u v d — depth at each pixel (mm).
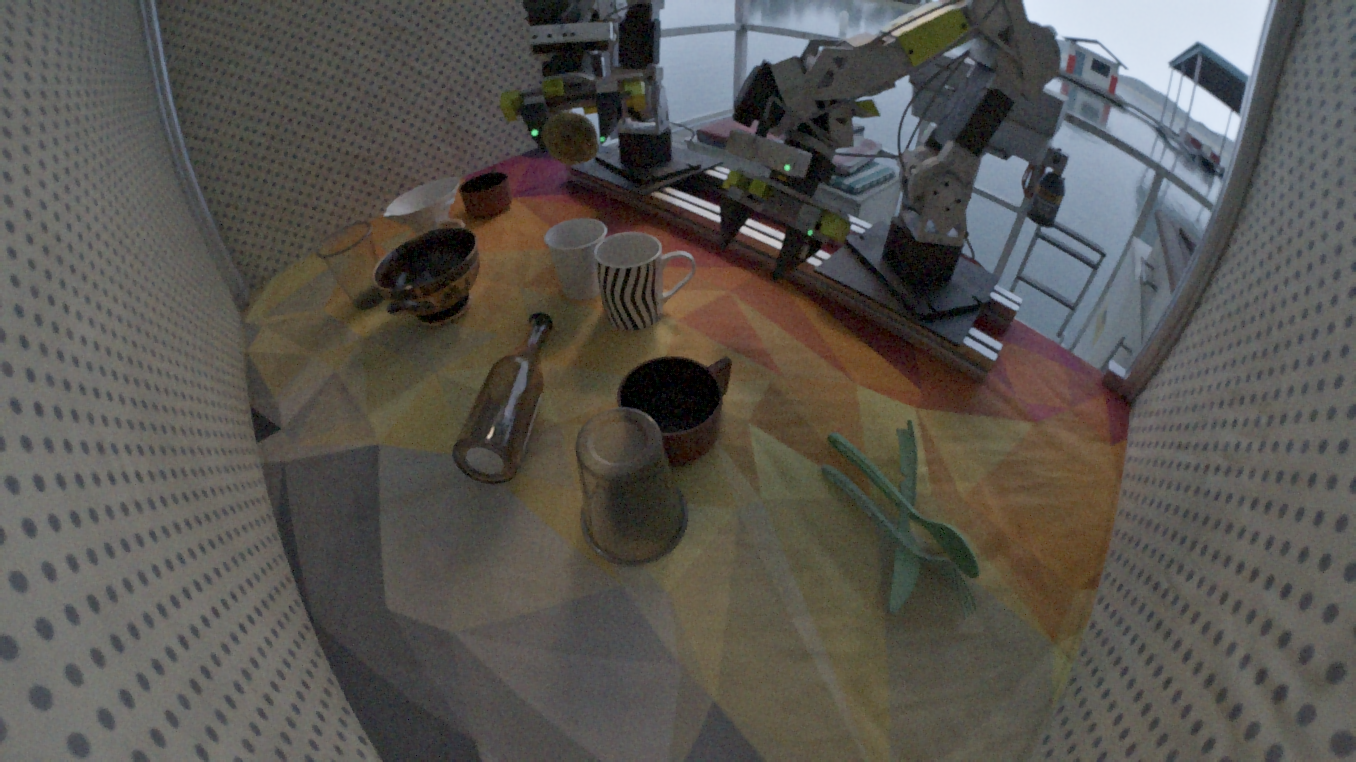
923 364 527
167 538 168
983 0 292
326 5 506
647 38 640
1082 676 250
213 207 548
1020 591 334
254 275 685
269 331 602
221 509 273
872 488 417
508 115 468
